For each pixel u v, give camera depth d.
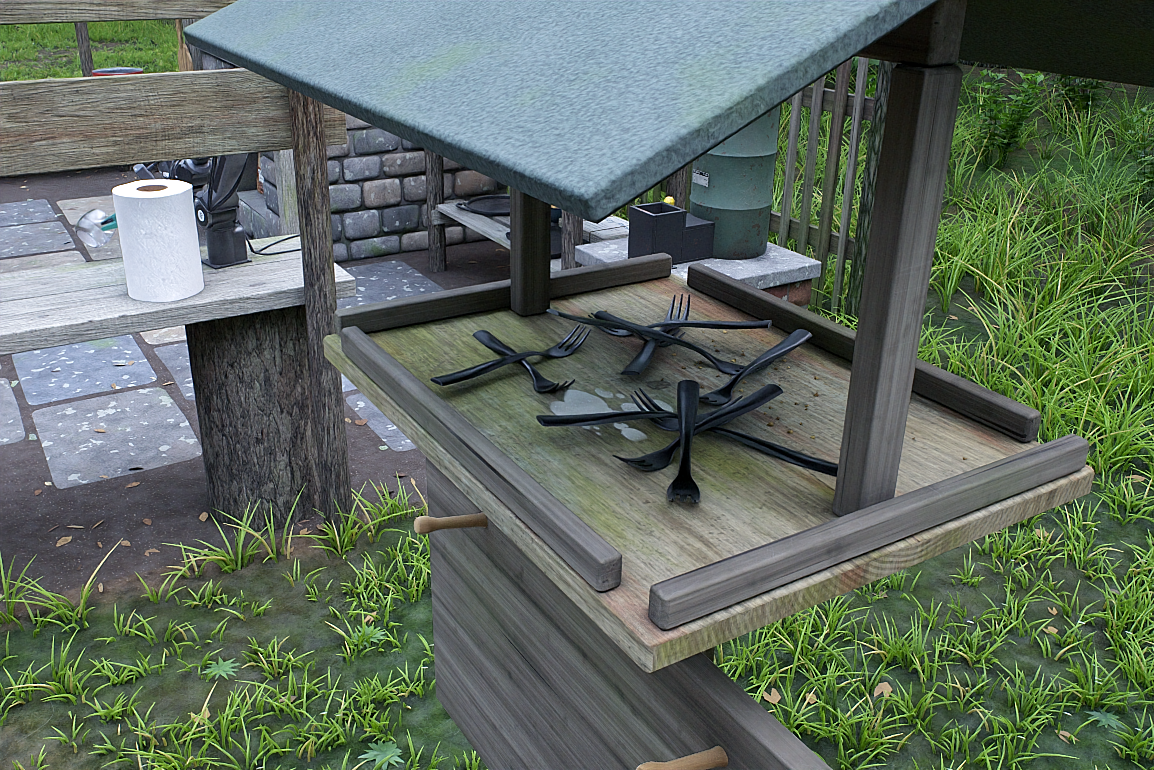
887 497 0.618
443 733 1.997
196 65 5.097
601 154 0.368
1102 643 2.277
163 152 2.118
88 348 3.672
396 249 4.719
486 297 0.931
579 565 0.563
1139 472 2.987
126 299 2.287
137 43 11.410
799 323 0.885
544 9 0.519
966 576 2.477
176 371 3.504
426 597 2.388
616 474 0.672
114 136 2.060
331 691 2.058
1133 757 1.962
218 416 2.516
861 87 3.652
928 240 0.554
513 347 0.863
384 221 4.643
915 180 0.532
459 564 1.034
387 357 0.783
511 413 0.750
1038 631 2.294
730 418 0.721
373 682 2.094
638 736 0.789
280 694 2.032
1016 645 2.267
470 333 0.890
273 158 4.341
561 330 0.900
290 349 2.491
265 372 2.472
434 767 1.891
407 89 0.495
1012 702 2.090
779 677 2.161
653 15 0.460
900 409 0.594
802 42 0.384
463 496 0.990
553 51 0.467
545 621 0.889
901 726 2.035
